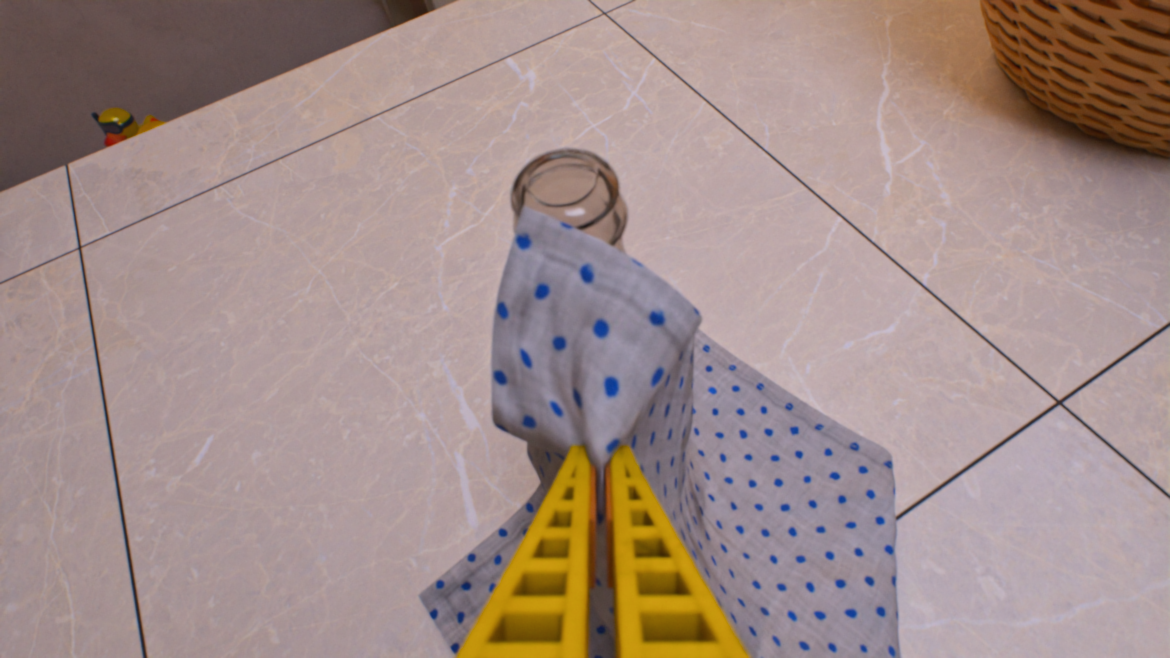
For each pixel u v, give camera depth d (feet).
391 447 0.968
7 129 2.889
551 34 1.502
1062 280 1.003
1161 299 0.968
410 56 1.514
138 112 3.120
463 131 1.347
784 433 0.910
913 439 0.891
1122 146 1.138
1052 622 0.756
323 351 1.078
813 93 1.297
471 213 1.216
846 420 0.917
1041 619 0.758
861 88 1.290
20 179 3.052
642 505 0.349
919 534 0.824
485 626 0.252
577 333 0.406
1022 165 1.138
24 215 1.348
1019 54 1.146
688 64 1.389
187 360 1.097
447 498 0.916
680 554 0.301
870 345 0.977
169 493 0.966
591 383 0.401
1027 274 1.016
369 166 1.318
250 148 1.390
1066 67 1.039
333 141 1.374
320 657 0.819
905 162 1.171
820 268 1.064
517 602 0.267
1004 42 1.174
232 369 1.077
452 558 0.869
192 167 1.376
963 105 1.234
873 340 0.981
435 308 1.102
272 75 3.330
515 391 0.454
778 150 1.221
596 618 0.802
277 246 1.222
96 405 1.067
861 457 0.865
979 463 0.864
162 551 0.917
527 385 0.447
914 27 1.377
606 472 0.394
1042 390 0.910
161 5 2.874
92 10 2.757
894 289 1.027
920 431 0.897
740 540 0.800
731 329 1.018
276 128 1.419
